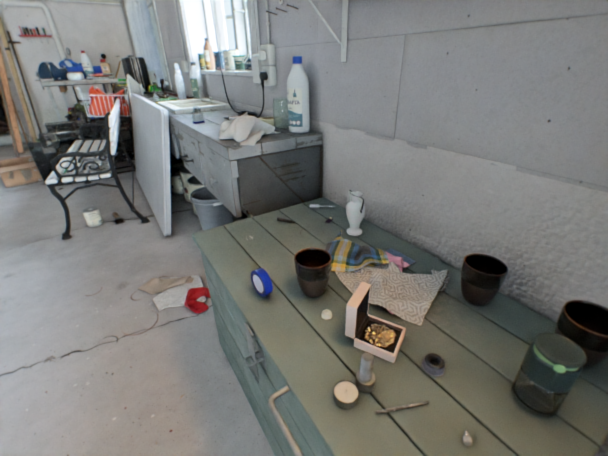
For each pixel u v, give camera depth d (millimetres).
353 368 533
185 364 1180
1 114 5166
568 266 643
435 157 838
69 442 944
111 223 2257
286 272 781
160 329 1339
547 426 442
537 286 704
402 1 796
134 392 1084
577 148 577
